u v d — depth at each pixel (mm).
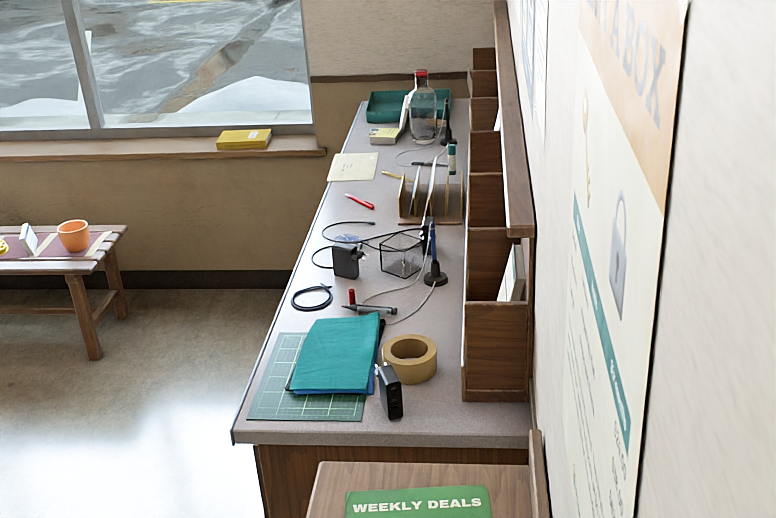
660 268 427
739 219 294
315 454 1595
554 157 1056
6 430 3143
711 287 331
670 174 402
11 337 3724
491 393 1591
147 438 3057
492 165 2343
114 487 2838
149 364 3477
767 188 265
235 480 2836
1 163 3808
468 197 2247
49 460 2979
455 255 2139
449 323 1858
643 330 460
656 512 441
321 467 1338
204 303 3895
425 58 3415
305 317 1913
